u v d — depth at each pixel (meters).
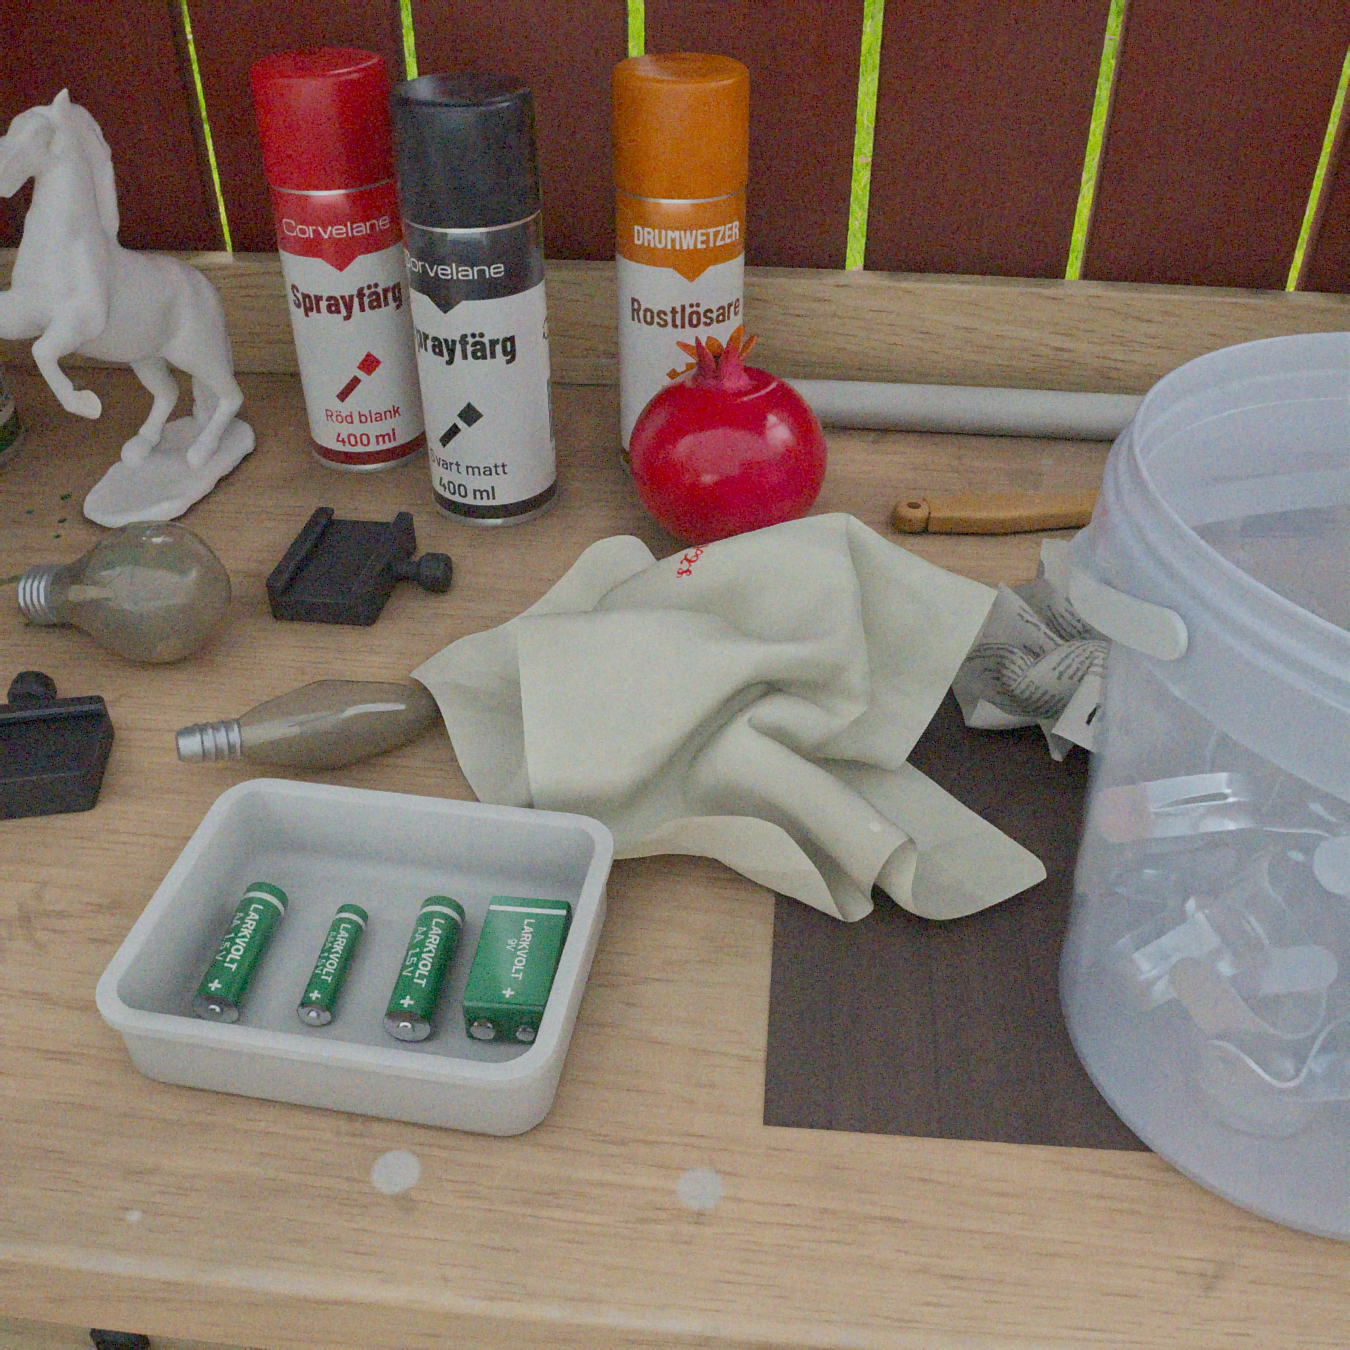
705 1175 0.366
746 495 0.582
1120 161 0.701
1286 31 0.654
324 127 0.592
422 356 0.611
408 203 0.566
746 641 0.438
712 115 0.577
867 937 0.436
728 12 0.675
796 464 0.588
